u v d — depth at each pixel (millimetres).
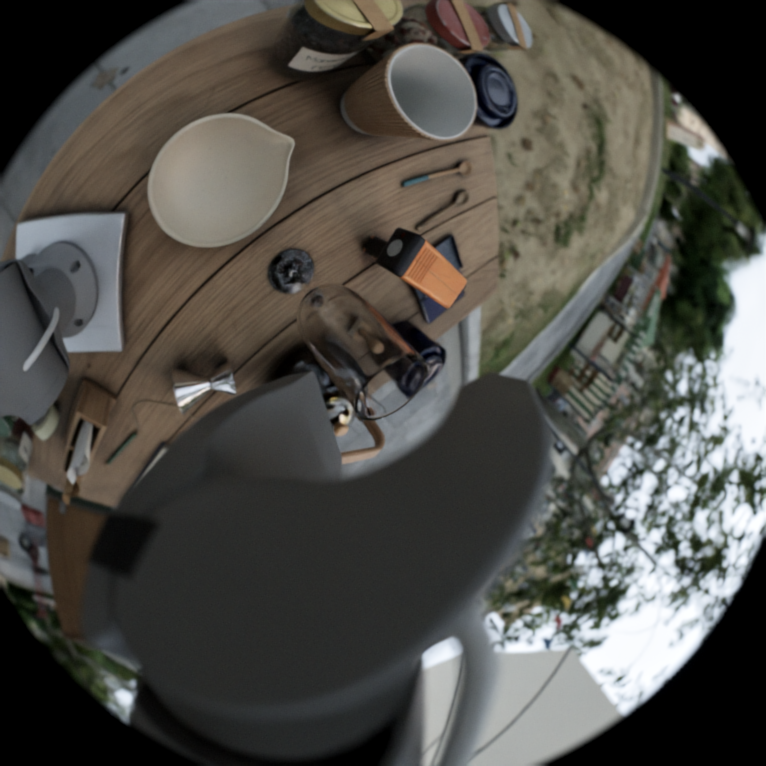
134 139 63
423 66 83
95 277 114
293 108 126
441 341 1986
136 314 181
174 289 197
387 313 401
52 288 63
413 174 242
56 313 69
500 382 70
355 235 275
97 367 173
